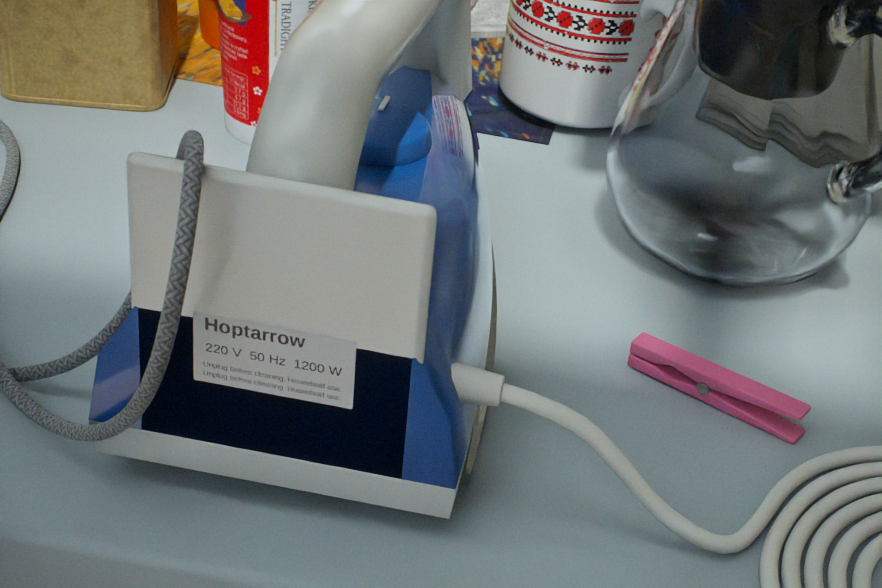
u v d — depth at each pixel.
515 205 0.669
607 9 0.697
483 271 0.519
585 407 0.543
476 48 0.815
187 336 0.442
